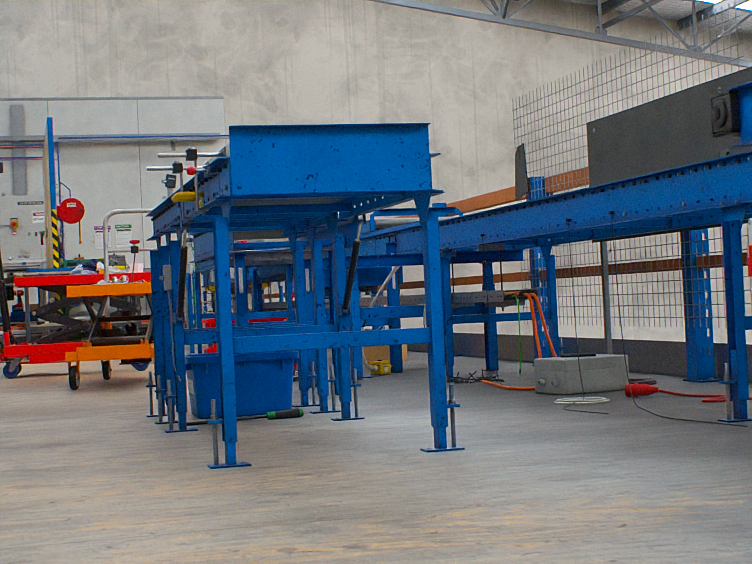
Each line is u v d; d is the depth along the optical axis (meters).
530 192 7.134
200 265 11.266
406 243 7.184
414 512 2.489
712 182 3.991
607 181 6.057
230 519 2.508
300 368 5.132
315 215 4.431
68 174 17.798
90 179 17.866
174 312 4.339
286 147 3.309
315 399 5.165
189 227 4.047
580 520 2.319
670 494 2.560
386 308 6.779
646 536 2.142
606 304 6.151
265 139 3.296
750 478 2.719
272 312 10.011
